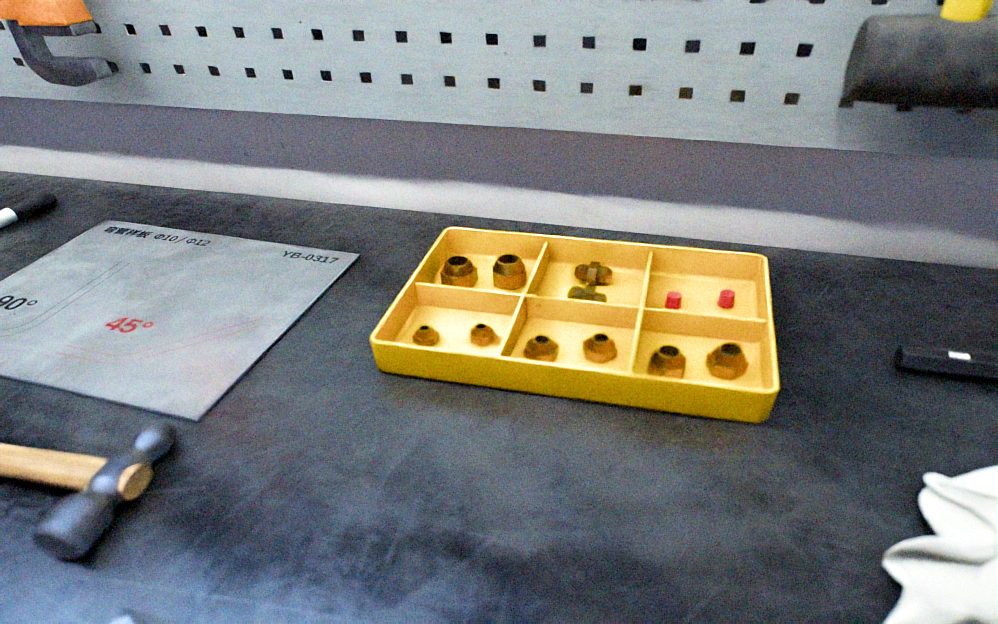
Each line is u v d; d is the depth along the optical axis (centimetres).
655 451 42.0
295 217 69.7
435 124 64.9
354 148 69.3
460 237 60.3
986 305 53.0
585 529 37.5
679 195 63.0
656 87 51.6
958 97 40.0
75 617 34.1
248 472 41.7
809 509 38.0
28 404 47.6
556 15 50.0
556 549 36.5
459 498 39.5
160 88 64.3
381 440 43.6
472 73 54.9
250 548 37.2
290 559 36.5
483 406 45.8
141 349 51.9
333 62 57.5
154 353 51.4
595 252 57.9
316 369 49.6
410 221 68.0
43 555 37.3
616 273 58.1
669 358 45.4
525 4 50.0
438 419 45.0
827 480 39.6
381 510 39.0
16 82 68.8
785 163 58.1
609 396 44.8
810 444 41.9
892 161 55.5
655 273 57.7
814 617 32.8
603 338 49.1
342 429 44.5
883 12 44.2
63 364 50.7
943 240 58.9
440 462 41.9
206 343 52.2
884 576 34.4
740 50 53.0
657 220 65.4
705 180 61.2
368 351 51.1
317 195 74.9
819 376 47.0
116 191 76.9
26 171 85.3
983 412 43.6
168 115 72.9
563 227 65.8
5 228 70.3
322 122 68.2
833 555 35.5
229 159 74.8
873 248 61.2
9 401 47.9
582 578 35.0
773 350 44.4
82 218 71.5
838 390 45.8
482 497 39.6
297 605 34.3
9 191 78.1
